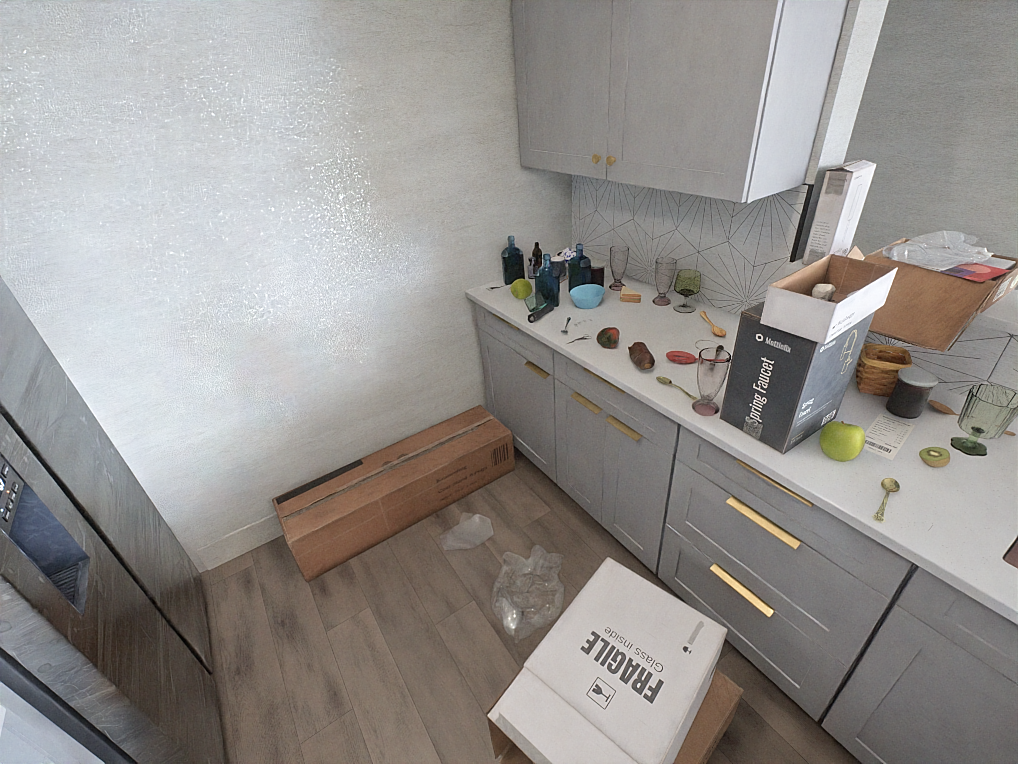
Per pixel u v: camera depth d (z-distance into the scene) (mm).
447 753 1516
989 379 1314
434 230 2107
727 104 1330
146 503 1734
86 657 979
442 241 2150
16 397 1135
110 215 1488
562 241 2535
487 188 2165
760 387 1219
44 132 1338
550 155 1998
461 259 2242
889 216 2448
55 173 1384
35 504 1049
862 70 1407
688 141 1466
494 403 2589
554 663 1248
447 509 2364
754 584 1428
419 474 2207
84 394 1642
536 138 2043
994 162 2071
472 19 1836
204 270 1688
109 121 1401
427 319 2274
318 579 2085
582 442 1973
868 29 1341
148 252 1579
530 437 2366
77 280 1508
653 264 2158
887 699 1193
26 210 1382
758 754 1454
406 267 2105
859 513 1065
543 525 2238
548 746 1099
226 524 2135
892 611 1093
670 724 1115
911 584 1034
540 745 1102
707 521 1512
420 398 2443
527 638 1801
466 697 1647
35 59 1275
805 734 1487
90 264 1510
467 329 2428
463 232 2189
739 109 1302
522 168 2222
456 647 1793
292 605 1990
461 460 2300
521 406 2327
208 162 1569
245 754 1555
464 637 1823
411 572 2079
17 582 864
